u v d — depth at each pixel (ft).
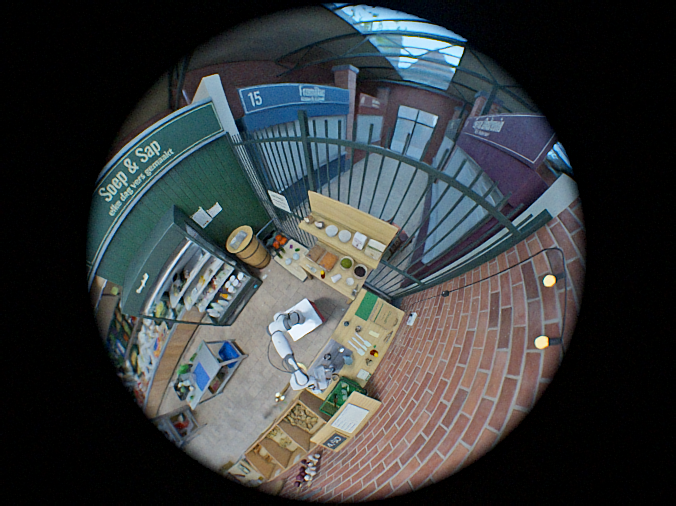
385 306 4.668
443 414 0.678
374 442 0.954
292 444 1.839
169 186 2.175
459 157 4.836
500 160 1.358
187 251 3.181
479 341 1.100
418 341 2.754
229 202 5.225
